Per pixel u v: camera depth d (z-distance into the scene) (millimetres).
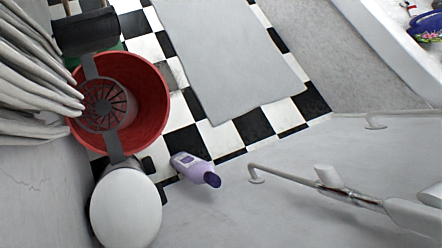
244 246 280
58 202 263
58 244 225
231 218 345
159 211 339
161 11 772
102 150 356
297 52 713
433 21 474
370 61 533
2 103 164
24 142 149
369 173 340
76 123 405
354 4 521
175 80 681
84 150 559
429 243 208
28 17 163
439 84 435
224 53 717
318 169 276
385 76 514
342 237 245
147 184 352
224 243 297
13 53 96
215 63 701
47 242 203
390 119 506
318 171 277
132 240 319
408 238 219
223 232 319
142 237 321
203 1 797
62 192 289
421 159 331
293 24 696
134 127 546
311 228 272
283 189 375
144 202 337
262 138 623
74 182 364
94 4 782
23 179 196
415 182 289
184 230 355
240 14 781
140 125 513
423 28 489
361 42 538
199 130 624
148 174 542
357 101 588
